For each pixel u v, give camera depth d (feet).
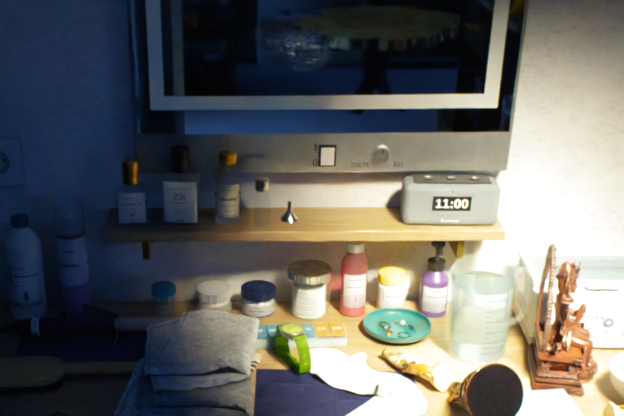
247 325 5.115
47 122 5.402
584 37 5.178
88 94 5.333
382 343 5.318
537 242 5.672
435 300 5.519
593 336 5.191
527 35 5.176
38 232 5.681
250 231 5.278
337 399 4.818
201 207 5.603
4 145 5.424
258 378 4.998
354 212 5.505
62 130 5.420
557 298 4.854
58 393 4.893
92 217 5.637
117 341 5.340
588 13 5.127
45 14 5.157
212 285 5.602
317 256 5.724
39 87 5.321
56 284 5.822
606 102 5.323
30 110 5.375
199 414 4.449
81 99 5.345
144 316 5.619
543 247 5.684
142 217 5.340
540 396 4.760
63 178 5.539
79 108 5.367
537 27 5.158
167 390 4.601
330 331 5.284
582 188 5.530
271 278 5.788
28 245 5.397
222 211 5.301
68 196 5.584
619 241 5.664
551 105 5.332
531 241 5.669
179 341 4.911
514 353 5.213
